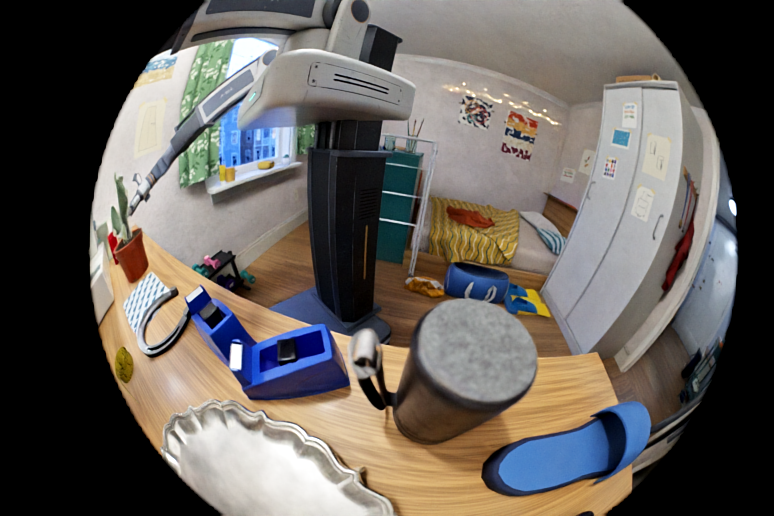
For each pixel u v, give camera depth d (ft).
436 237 5.055
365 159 1.642
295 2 0.268
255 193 4.111
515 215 7.728
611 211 2.903
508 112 6.725
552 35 2.037
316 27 0.512
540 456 0.291
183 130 0.786
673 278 1.539
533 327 4.141
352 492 0.218
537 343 3.700
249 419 0.293
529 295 5.072
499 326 0.340
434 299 4.630
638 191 2.092
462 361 0.269
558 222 7.252
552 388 0.592
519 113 6.658
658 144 1.244
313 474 0.239
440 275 5.513
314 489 0.196
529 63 4.109
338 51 0.638
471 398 0.215
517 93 6.193
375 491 0.226
